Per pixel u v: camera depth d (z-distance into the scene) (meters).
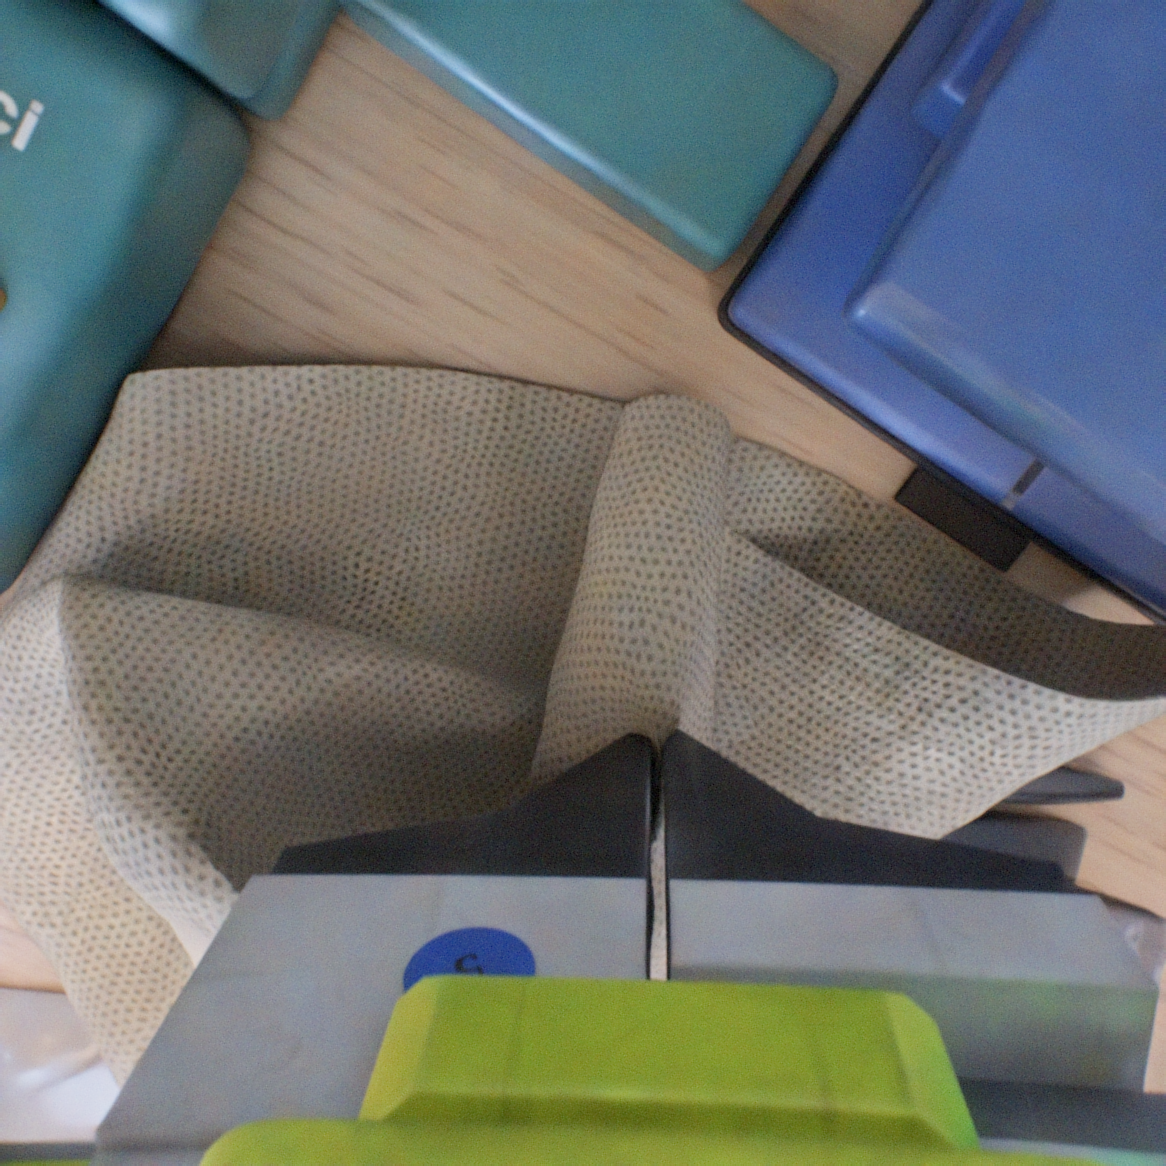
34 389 0.147
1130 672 0.174
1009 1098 0.086
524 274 0.177
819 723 0.173
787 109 0.150
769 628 0.180
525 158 0.174
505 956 0.087
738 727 0.178
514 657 0.188
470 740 0.171
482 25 0.148
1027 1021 0.085
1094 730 0.154
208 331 0.180
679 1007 0.065
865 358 0.167
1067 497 0.171
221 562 0.183
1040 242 0.107
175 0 0.128
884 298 0.104
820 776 0.171
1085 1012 0.085
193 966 0.197
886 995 0.066
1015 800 0.185
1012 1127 0.084
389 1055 0.066
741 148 0.151
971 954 0.087
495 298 0.178
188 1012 0.083
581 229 0.176
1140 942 0.164
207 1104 0.075
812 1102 0.059
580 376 0.181
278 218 0.176
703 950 0.087
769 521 0.184
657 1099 0.059
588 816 0.116
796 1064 0.061
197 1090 0.076
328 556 0.186
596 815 0.116
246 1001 0.084
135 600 0.149
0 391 0.144
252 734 0.152
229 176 0.161
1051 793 0.184
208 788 0.143
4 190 0.138
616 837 0.109
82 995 0.192
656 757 0.147
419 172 0.174
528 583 0.187
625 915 0.092
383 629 0.188
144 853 0.135
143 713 0.140
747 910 0.092
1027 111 0.109
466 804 0.178
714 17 0.148
